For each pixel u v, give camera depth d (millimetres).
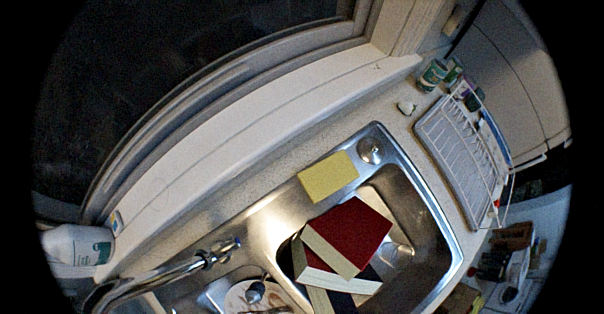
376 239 301
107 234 144
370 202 502
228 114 226
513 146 339
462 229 303
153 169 202
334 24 216
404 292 331
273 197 331
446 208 323
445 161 326
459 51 413
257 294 233
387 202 485
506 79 247
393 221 483
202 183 198
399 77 380
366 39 269
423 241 392
